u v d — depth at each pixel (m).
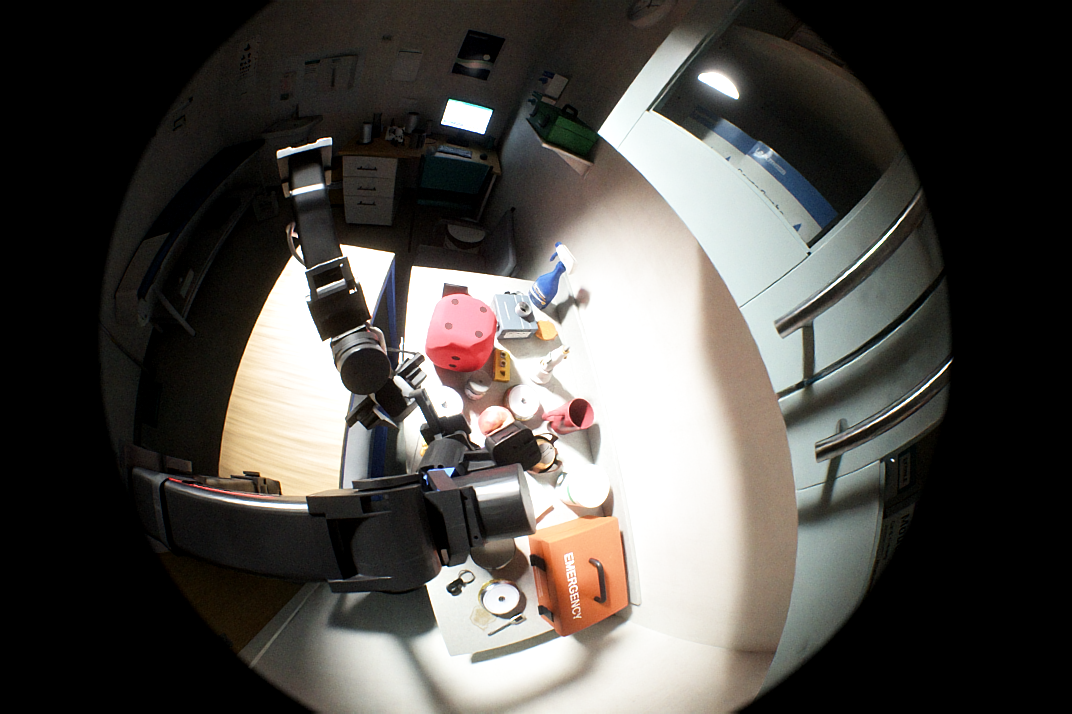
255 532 0.055
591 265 0.735
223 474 0.228
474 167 1.356
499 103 1.497
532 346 0.760
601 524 0.461
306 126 0.951
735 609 0.181
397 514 0.105
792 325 0.084
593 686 0.165
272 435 0.342
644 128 0.208
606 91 0.594
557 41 0.867
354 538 0.088
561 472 0.602
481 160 1.584
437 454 0.227
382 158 1.271
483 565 0.381
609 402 0.646
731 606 0.193
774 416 0.268
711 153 0.148
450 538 0.129
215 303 0.906
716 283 0.384
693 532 0.354
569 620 0.315
